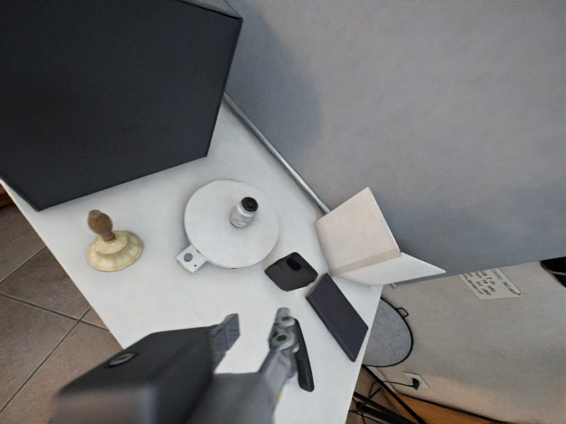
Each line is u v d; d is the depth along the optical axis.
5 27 0.174
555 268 0.410
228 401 0.066
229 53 0.359
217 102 0.439
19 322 0.676
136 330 0.326
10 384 0.610
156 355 0.063
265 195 0.628
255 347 0.400
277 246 0.552
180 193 0.486
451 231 0.476
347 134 0.519
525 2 0.282
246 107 0.684
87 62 0.231
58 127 0.261
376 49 0.404
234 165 0.626
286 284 0.460
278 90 0.580
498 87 0.332
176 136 0.431
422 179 0.462
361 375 1.207
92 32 0.214
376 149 0.493
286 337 0.129
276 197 0.649
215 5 0.290
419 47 0.366
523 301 0.573
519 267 0.542
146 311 0.344
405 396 1.126
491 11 0.302
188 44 0.295
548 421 0.696
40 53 0.200
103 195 0.400
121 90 0.280
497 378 0.738
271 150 0.694
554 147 0.326
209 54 0.332
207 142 0.534
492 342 0.686
